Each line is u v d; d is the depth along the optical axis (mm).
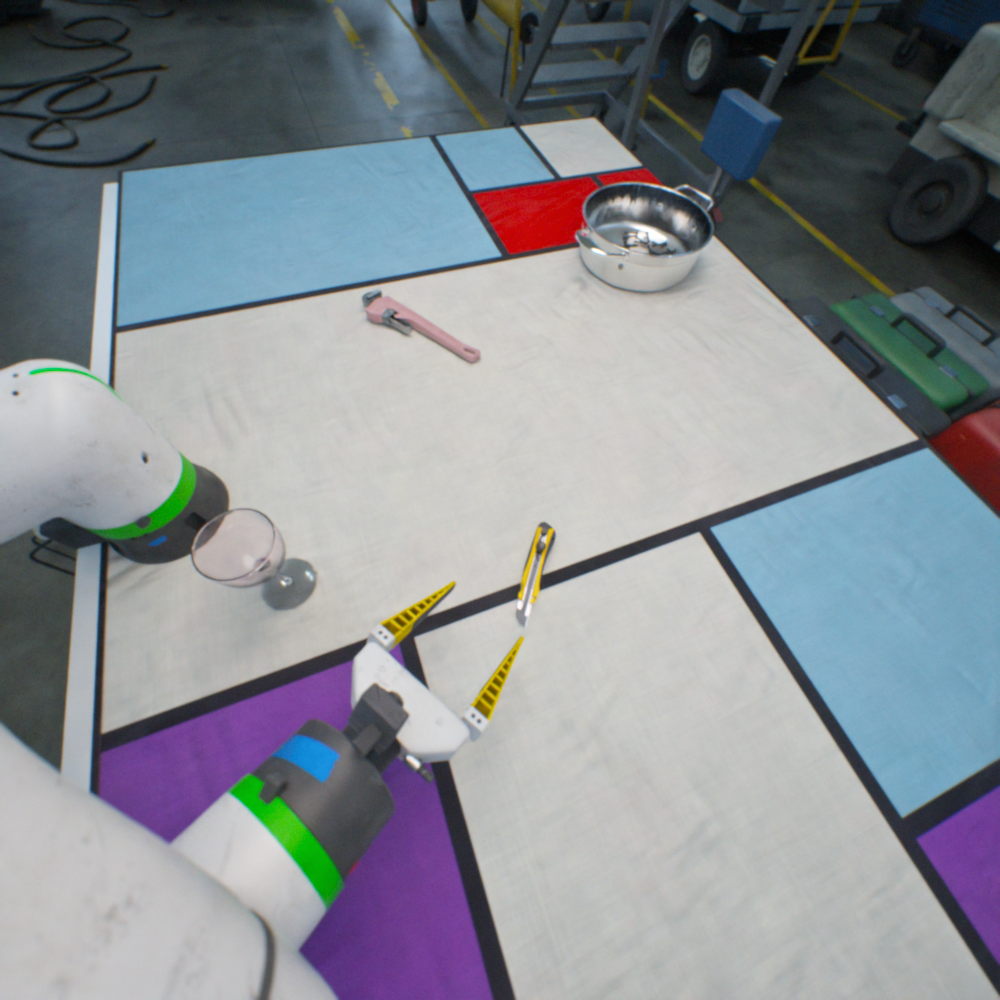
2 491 379
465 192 1031
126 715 480
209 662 510
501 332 806
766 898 433
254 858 243
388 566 578
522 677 520
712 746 495
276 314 798
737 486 668
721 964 408
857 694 531
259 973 148
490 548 598
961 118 2222
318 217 951
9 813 120
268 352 752
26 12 3285
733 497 658
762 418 738
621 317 844
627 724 502
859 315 1313
